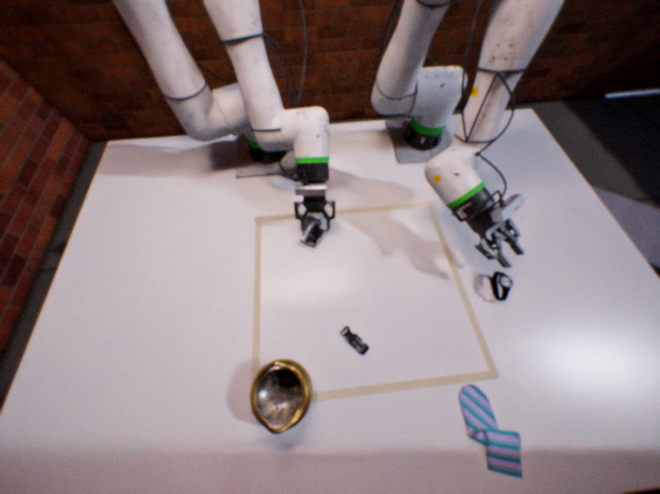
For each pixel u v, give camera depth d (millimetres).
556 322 678
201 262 754
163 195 867
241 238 792
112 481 529
